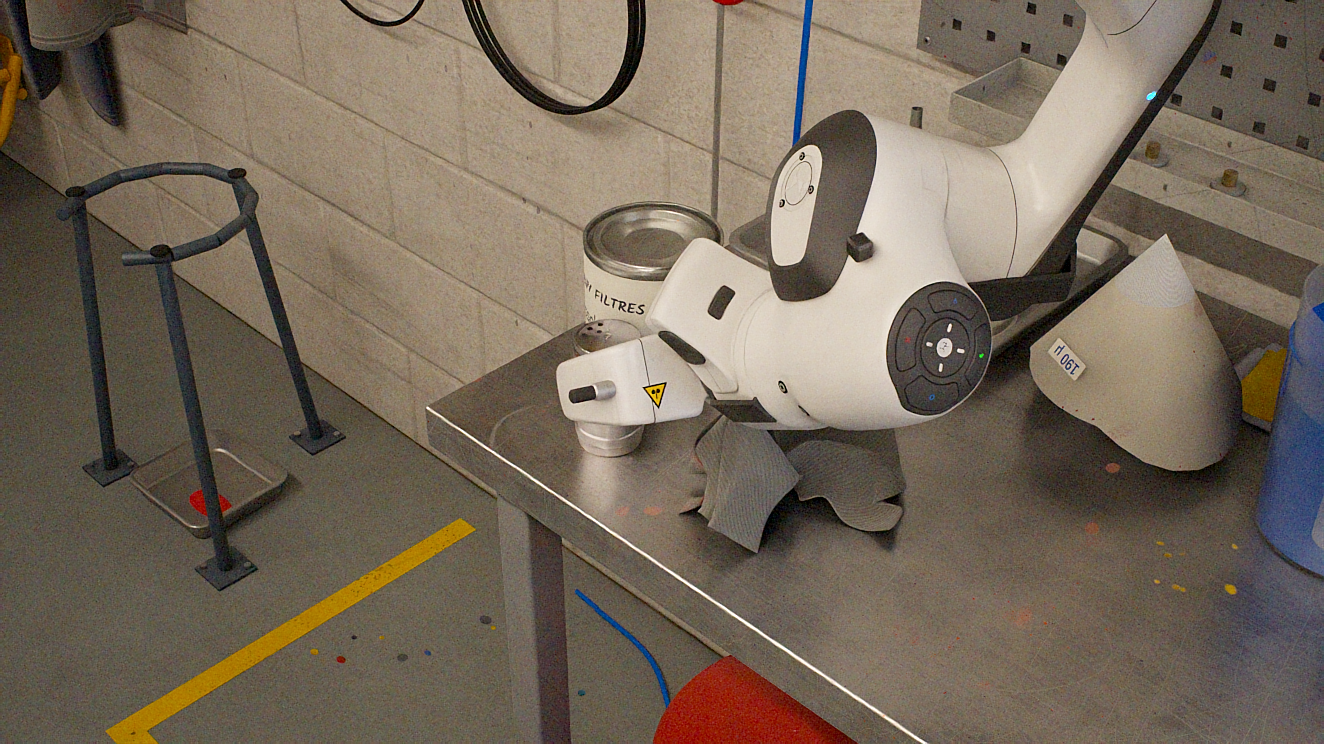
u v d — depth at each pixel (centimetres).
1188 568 106.6
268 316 284.1
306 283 268.0
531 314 220.1
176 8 257.6
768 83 167.1
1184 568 106.6
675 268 91.2
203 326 292.3
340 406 271.6
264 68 246.5
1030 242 87.4
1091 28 82.1
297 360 251.9
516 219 212.8
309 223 257.2
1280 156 125.2
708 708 155.9
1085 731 94.4
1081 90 83.9
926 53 150.0
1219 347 113.8
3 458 258.9
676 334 89.9
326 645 223.7
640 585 109.3
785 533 109.3
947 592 104.4
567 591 233.4
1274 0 120.4
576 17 185.4
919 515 111.0
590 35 185.0
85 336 289.3
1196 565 106.8
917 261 80.7
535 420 120.0
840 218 82.5
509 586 133.7
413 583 234.6
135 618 227.9
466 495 251.8
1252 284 135.1
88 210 326.8
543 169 203.3
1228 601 103.9
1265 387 122.5
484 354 234.7
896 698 96.5
